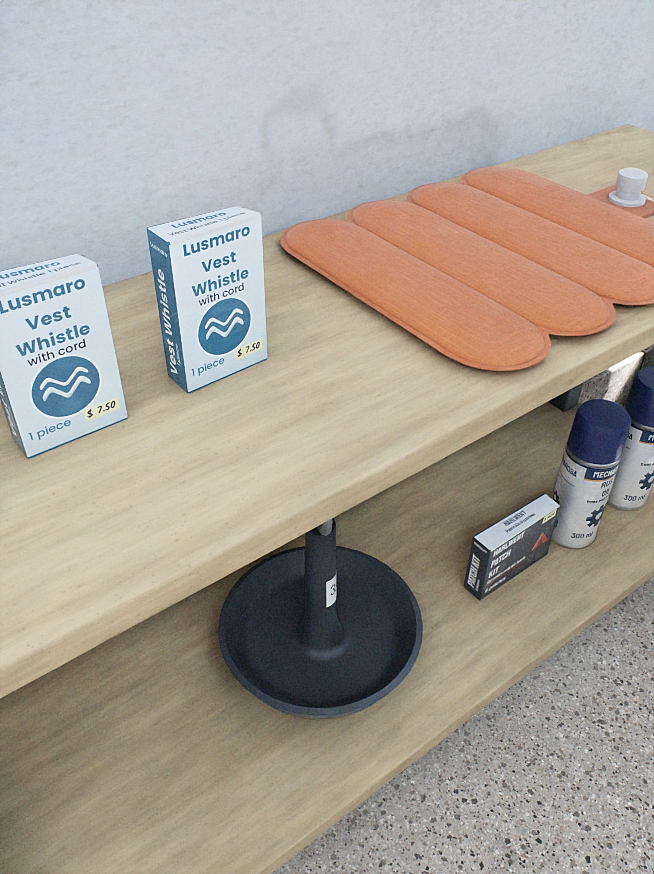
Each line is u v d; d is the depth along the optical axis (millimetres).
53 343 391
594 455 788
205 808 647
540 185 690
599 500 829
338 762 679
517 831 750
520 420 1057
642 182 668
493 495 942
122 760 679
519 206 665
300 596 784
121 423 444
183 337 441
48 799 652
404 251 597
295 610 772
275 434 437
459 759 806
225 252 430
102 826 635
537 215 652
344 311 543
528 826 754
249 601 769
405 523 904
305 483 406
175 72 537
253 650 732
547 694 865
